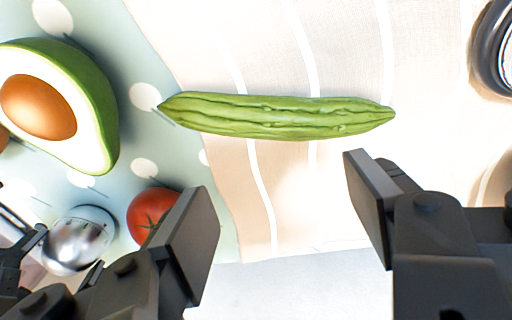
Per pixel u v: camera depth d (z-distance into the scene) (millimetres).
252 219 336
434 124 255
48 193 317
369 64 223
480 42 199
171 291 70
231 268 439
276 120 210
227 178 296
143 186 308
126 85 238
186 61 224
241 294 402
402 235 51
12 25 211
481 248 52
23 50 175
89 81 194
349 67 225
